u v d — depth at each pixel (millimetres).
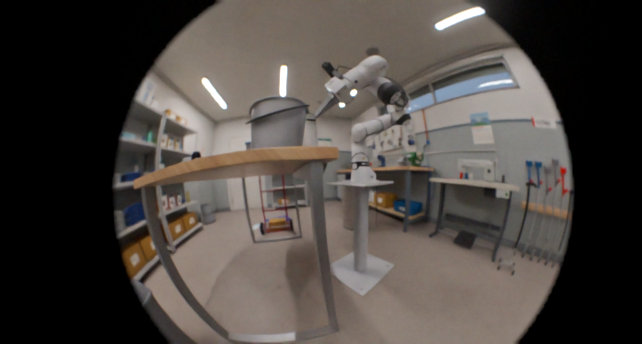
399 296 648
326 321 502
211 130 2065
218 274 665
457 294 481
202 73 545
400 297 637
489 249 743
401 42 802
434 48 699
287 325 435
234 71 942
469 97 850
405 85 1764
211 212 1863
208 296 394
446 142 1421
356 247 928
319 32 722
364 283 814
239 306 457
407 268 924
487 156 884
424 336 296
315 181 306
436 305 476
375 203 2576
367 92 2314
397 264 1004
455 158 1339
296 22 487
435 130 1544
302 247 1373
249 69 1063
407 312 501
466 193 1239
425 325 365
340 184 796
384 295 683
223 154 189
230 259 932
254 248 1239
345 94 380
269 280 797
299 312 550
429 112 1545
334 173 3914
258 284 723
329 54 1175
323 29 677
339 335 406
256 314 449
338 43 954
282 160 248
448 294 519
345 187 1763
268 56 950
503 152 657
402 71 1451
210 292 439
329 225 2041
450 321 313
